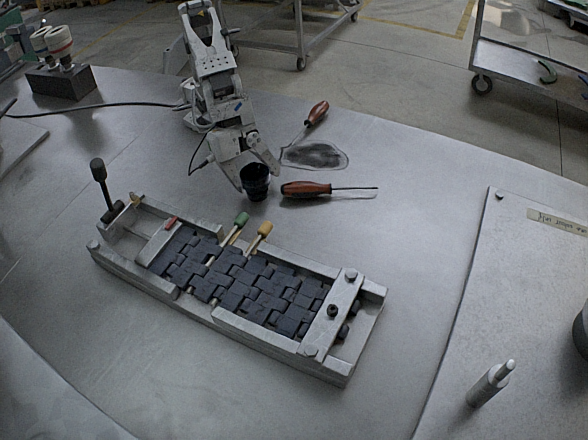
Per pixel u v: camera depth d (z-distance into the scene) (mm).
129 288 529
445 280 506
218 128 566
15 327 488
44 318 499
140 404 420
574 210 565
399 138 701
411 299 493
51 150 769
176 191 648
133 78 939
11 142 798
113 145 752
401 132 712
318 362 401
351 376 434
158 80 913
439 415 379
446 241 547
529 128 2152
